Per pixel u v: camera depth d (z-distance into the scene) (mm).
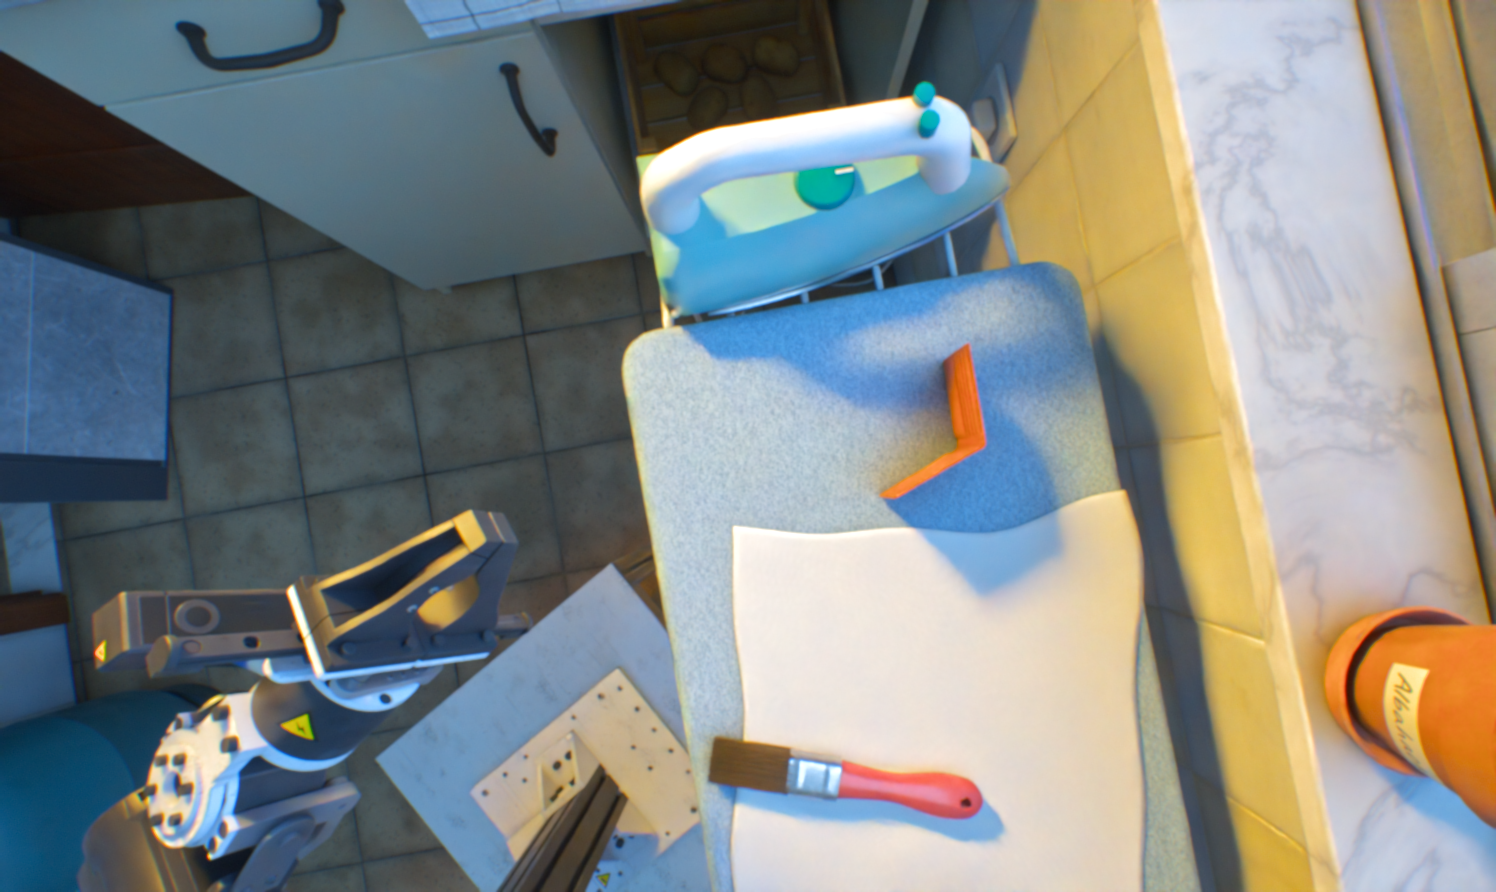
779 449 495
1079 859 484
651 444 495
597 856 715
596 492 1352
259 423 1357
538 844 692
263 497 1352
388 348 1363
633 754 859
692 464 495
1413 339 385
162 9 568
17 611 1253
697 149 377
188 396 1360
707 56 1228
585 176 968
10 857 906
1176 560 560
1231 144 389
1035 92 653
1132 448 596
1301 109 389
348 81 692
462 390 1360
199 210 1373
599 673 872
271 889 343
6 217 1359
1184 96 390
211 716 299
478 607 321
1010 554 491
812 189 437
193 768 305
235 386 1361
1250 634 485
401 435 1357
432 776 867
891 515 493
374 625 279
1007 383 497
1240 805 534
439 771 868
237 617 339
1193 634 555
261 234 1371
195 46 587
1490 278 357
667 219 421
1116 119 532
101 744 1064
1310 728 377
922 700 488
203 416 1358
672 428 496
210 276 1368
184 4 567
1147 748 487
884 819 484
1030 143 683
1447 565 380
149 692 1220
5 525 1350
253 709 305
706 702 489
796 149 379
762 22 1253
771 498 494
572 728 860
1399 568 380
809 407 496
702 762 487
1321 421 383
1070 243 639
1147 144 500
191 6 570
